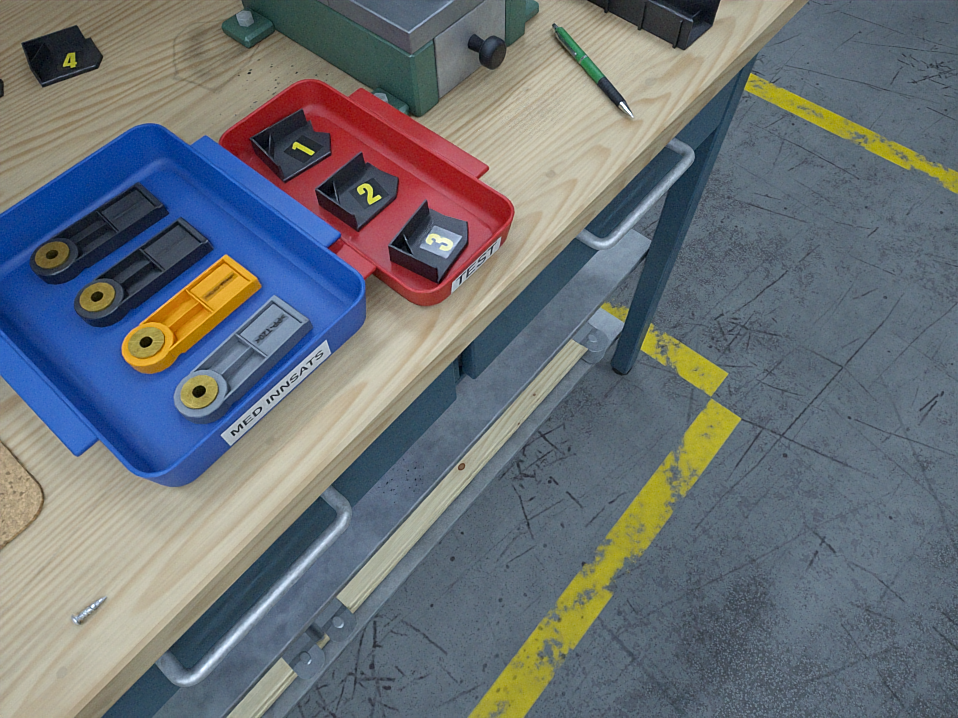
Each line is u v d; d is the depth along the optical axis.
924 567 1.263
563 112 0.586
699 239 1.644
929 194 1.699
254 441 0.443
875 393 1.437
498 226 0.518
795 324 1.523
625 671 1.188
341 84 0.608
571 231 0.544
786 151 1.778
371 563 1.109
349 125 0.573
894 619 1.221
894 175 1.731
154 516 0.420
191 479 0.421
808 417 1.413
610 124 0.578
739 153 1.778
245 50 0.633
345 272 0.468
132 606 0.395
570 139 0.570
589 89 0.599
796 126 1.822
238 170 0.506
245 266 0.507
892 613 1.226
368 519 0.922
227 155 0.513
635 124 0.577
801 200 1.697
